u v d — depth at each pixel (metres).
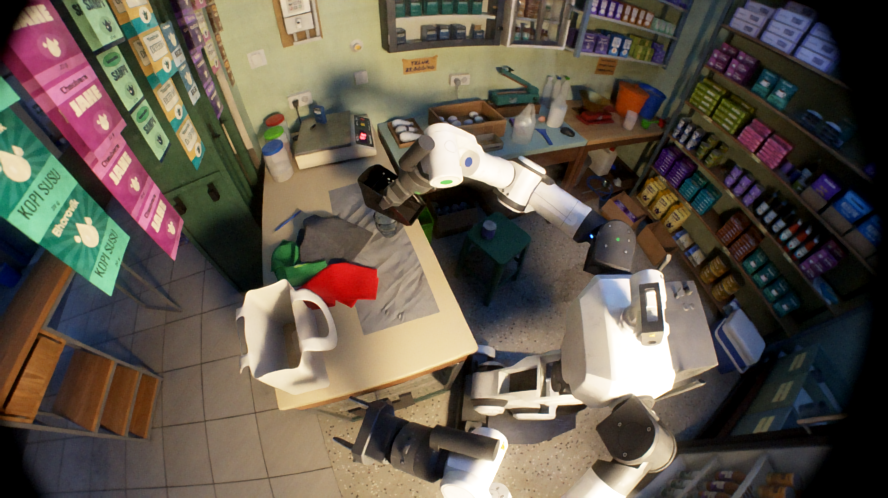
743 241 1.296
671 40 1.506
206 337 1.636
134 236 2.208
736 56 1.010
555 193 0.656
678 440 1.144
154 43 0.283
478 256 2.039
